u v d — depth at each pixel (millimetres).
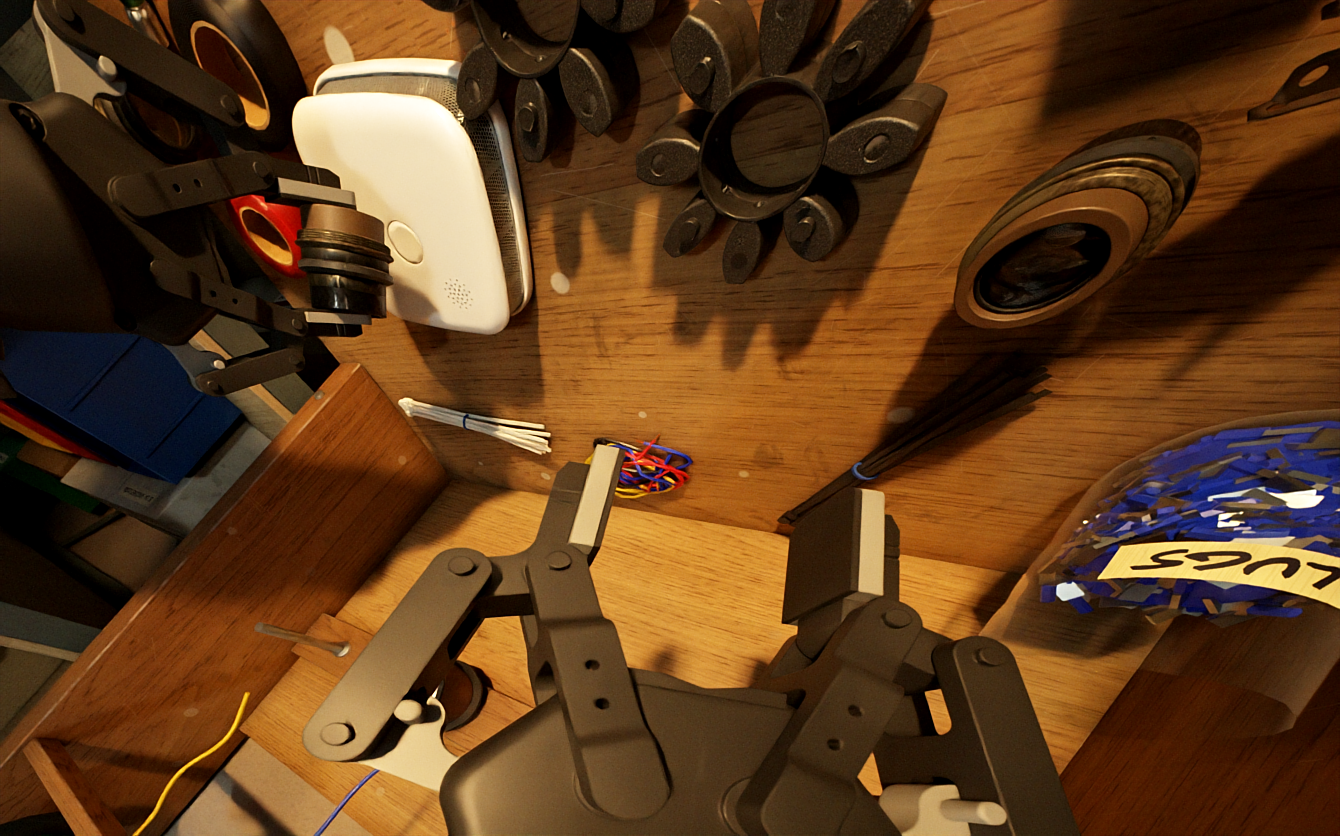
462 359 363
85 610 647
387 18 187
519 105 179
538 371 339
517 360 338
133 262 194
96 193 177
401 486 538
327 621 548
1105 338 183
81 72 161
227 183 192
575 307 275
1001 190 159
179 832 576
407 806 433
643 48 164
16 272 167
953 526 305
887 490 301
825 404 263
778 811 70
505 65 170
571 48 159
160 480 545
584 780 73
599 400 339
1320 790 151
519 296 272
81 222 179
